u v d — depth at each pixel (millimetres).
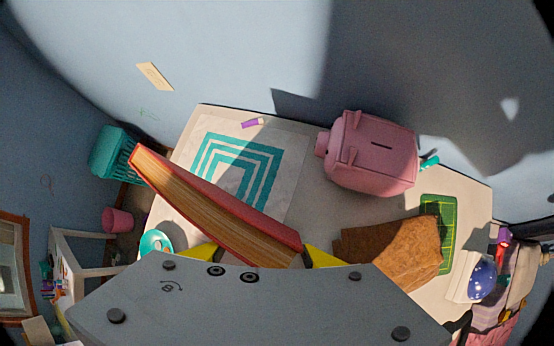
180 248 324
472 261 162
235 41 225
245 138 380
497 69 63
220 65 288
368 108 266
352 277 61
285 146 360
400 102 219
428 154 295
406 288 216
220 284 58
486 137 151
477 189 243
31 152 434
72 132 759
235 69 289
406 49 138
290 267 286
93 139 961
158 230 318
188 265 67
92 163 873
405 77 175
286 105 350
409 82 178
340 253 264
